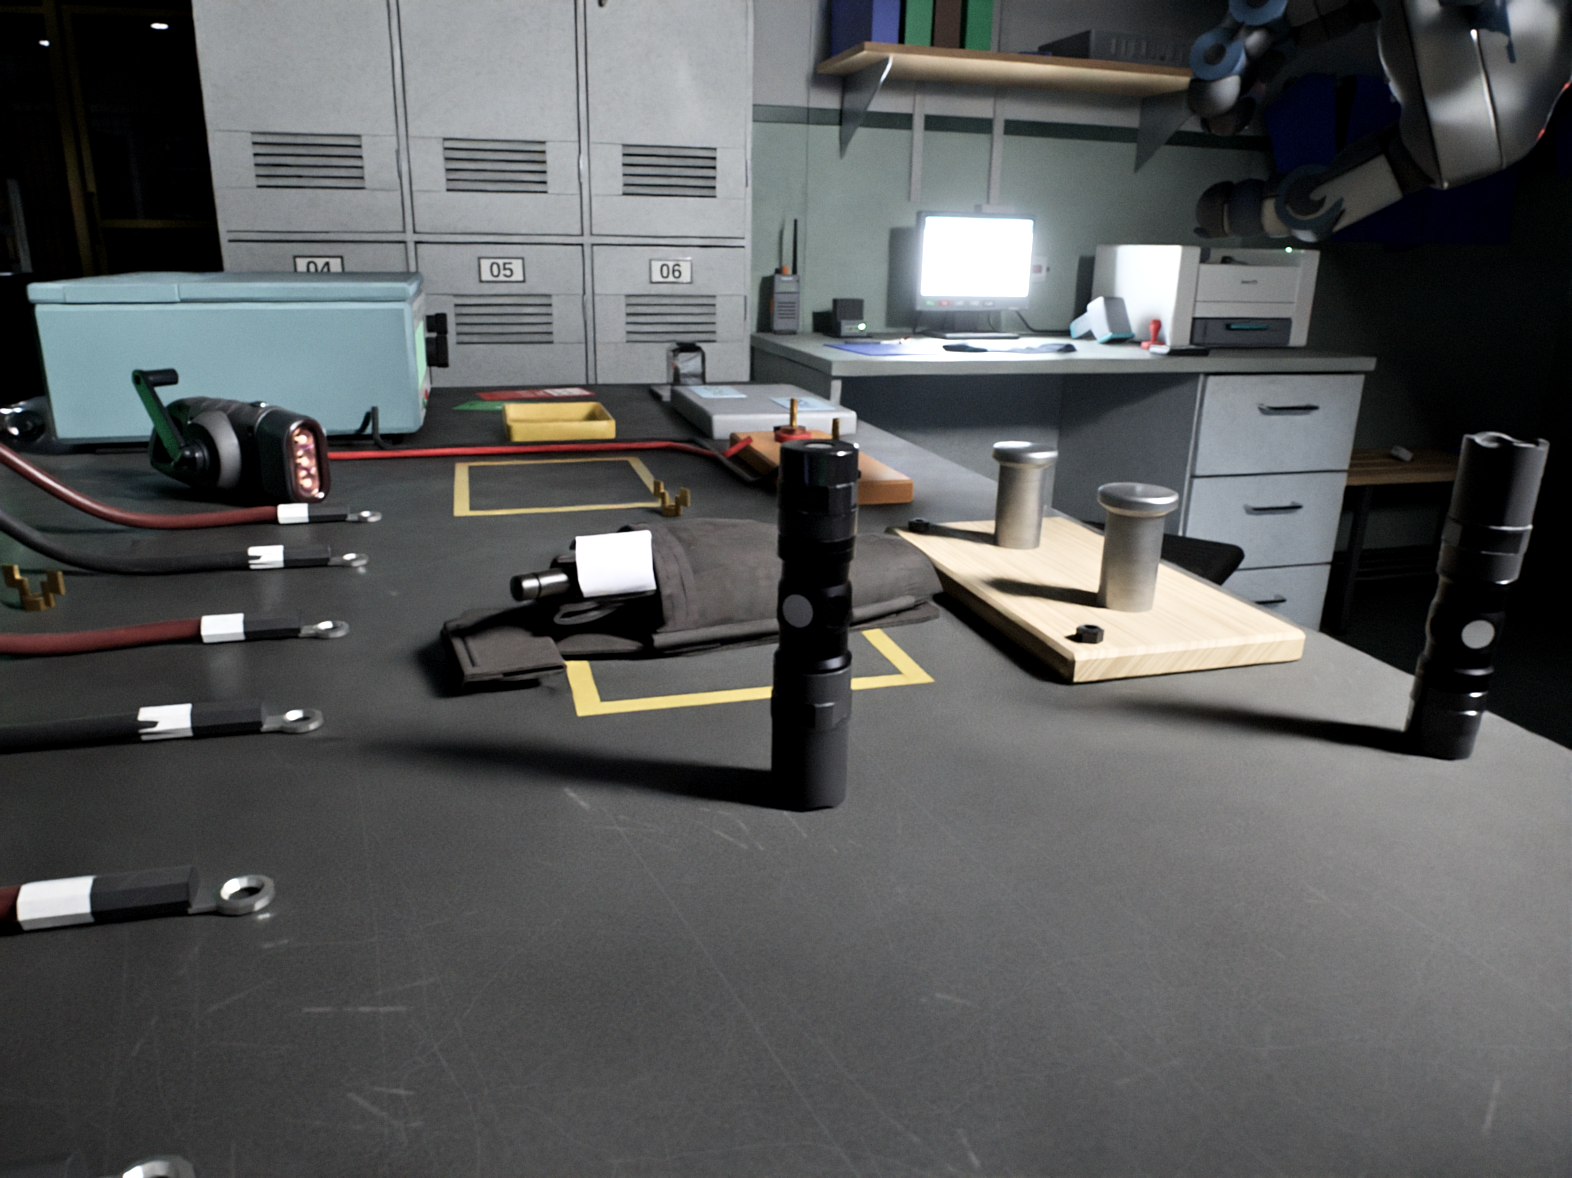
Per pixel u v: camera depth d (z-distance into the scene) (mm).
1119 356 2065
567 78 1794
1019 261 2375
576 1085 191
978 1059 199
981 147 2467
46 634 376
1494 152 391
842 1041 203
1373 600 3065
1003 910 244
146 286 691
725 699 354
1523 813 290
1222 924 240
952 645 407
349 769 303
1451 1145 180
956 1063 198
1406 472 2680
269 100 1685
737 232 1949
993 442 2619
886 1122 184
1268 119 2600
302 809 281
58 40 4269
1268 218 437
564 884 251
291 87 1688
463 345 1880
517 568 491
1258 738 333
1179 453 2203
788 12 2264
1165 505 394
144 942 226
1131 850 270
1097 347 2245
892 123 2395
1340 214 427
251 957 222
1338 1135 182
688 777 303
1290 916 243
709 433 817
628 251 1908
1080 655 368
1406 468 2731
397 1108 184
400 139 1753
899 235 2479
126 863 254
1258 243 2741
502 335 1899
